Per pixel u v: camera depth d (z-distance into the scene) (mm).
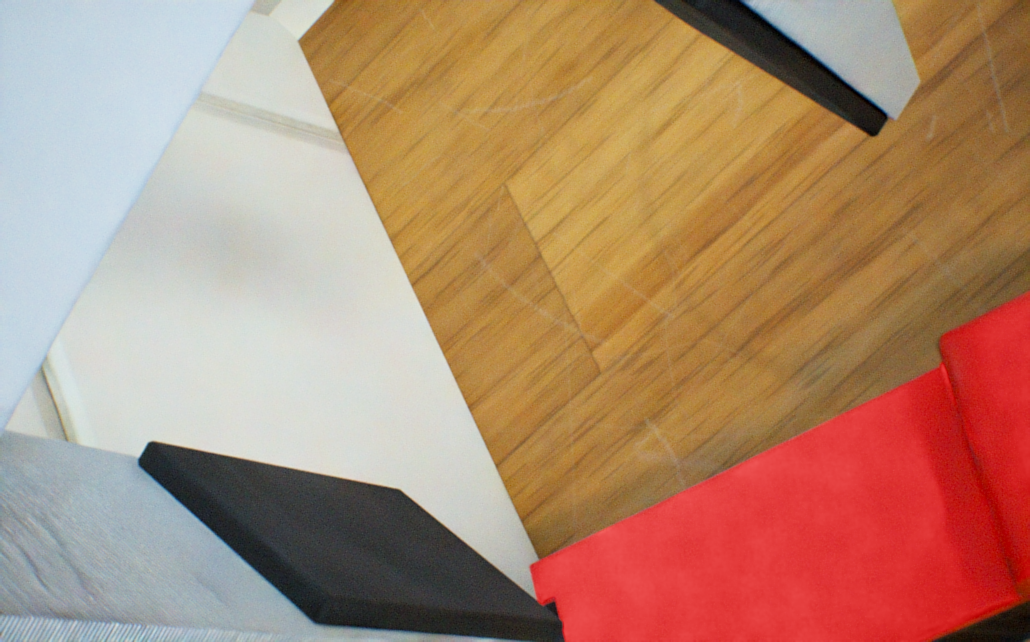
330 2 398
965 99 306
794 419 318
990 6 305
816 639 279
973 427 258
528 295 355
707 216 334
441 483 340
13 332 79
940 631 267
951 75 308
